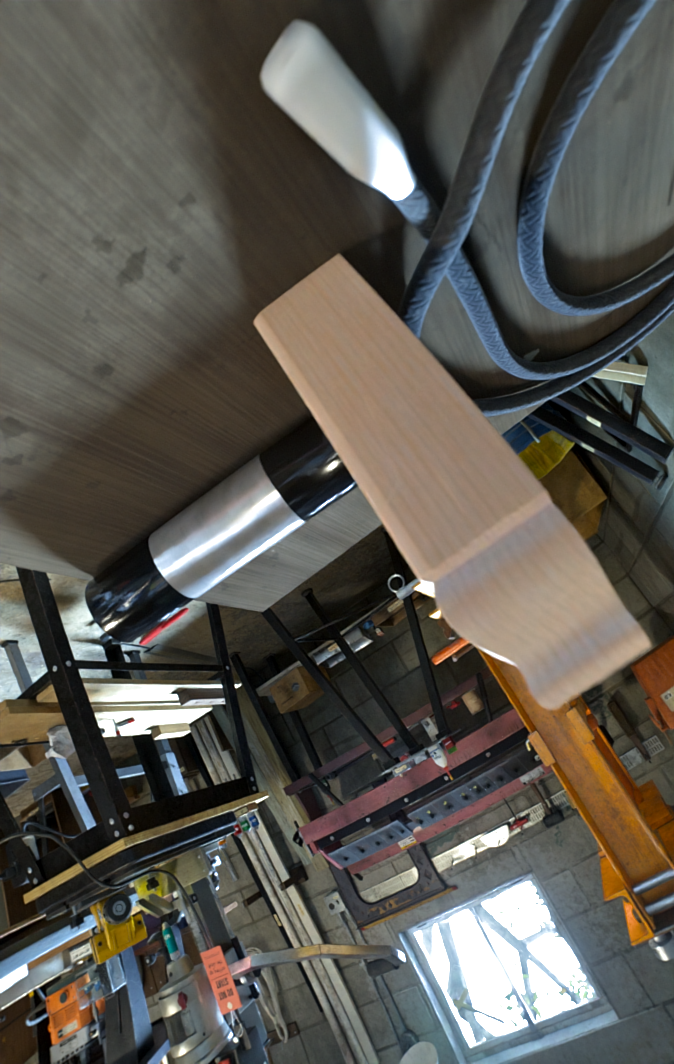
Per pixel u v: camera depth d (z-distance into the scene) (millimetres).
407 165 103
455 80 102
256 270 120
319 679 1927
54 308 103
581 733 839
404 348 111
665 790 2112
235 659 2691
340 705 1890
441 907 2392
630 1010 1969
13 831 1120
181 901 1130
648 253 188
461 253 136
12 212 84
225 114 88
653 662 1891
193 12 74
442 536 97
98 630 1843
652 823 893
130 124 82
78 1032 1312
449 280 153
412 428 105
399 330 113
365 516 258
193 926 1173
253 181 102
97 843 1039
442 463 101
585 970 2118
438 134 111
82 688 1112
